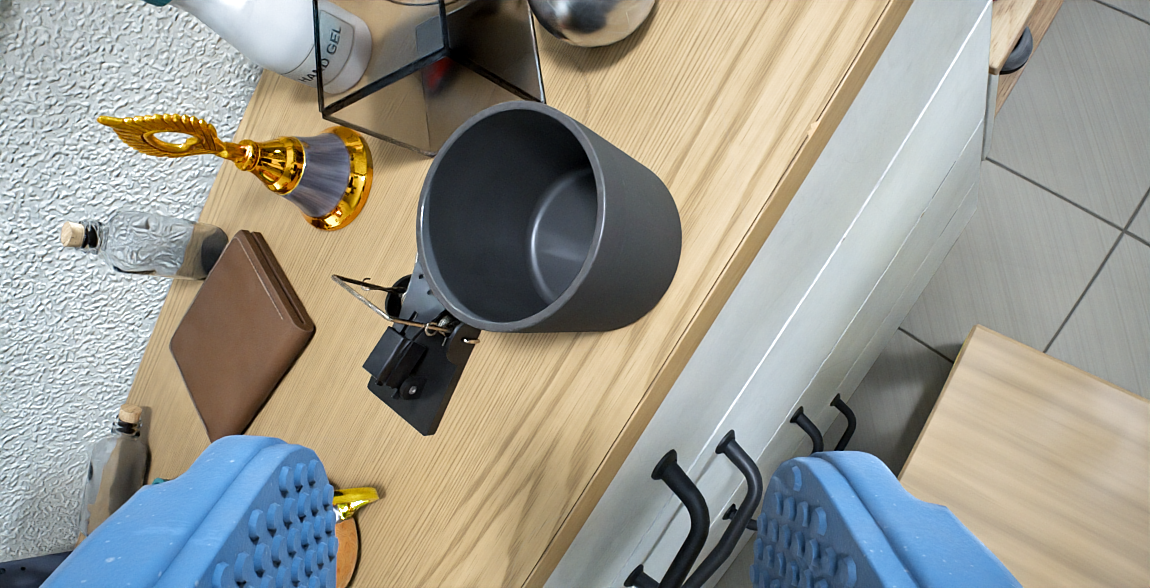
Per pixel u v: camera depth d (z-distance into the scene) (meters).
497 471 0.334
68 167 0.410
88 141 0.411
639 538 0.462
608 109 0.321
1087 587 0.267
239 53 0.457
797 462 0.083
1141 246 0.941
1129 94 0.962
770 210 0.285
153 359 0.499
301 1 0.359
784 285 0.378
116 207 0.448
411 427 0.364
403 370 0.340
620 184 0.239
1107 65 0.980
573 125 0.235
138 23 0.397
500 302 0.285
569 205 0.318
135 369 0.527
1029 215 1.024
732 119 0.290
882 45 0.279
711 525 0.692
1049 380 0.284
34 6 0.348
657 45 0.311
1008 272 1.033
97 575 0.054
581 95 0.329
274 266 0.424
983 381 0.298
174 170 0.467
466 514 0.341
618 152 0.258
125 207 0.453
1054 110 1.015
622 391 0.304
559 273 0.318
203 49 0.437
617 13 0.280
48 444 0.498
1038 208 1.018
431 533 0.351
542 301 0.315
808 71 0.276
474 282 0.282
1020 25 0.664
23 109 0.372
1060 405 0.281
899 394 1.097
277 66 0.371
